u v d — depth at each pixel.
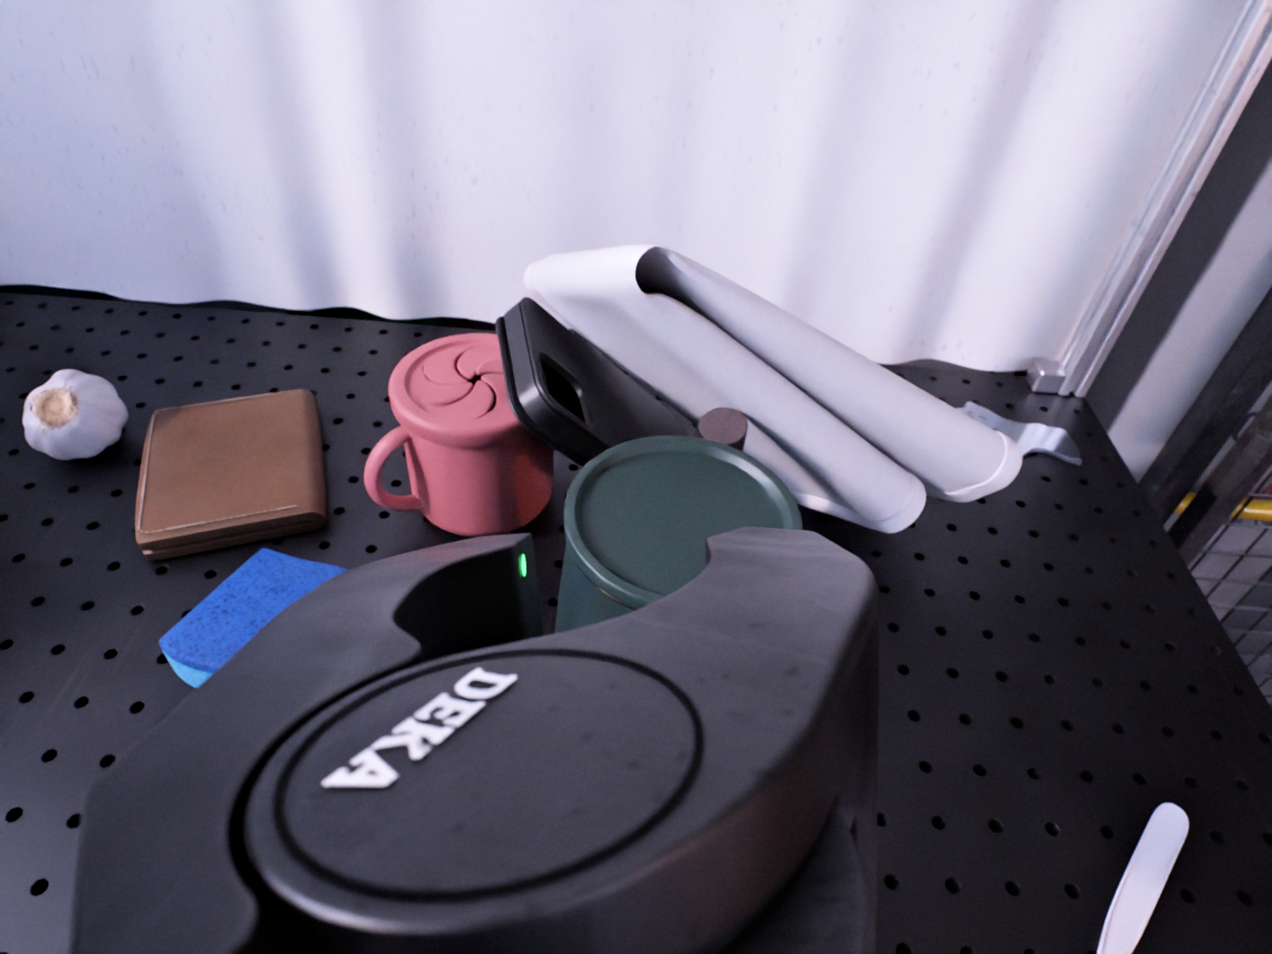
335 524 0.426
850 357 0.331
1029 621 0.413
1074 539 0.466
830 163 0.488
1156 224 0.478
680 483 0.290
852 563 0.114
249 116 0.481
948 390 0.563
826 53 0.444
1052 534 0.463
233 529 0.400
